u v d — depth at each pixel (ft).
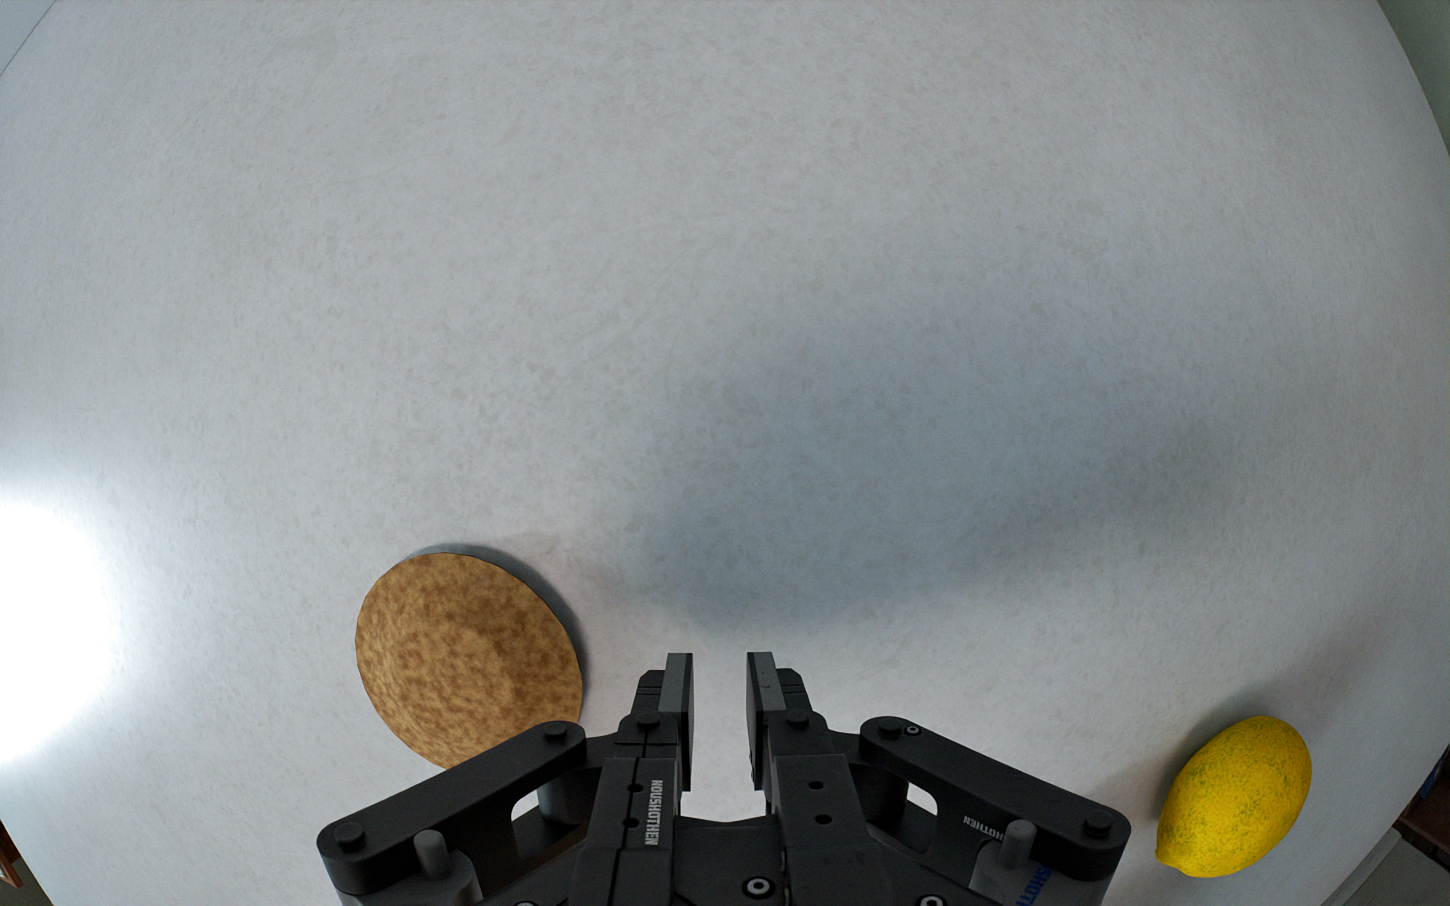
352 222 0.618
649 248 0.626
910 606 0.662
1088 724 0.681
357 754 0.682
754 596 0.660
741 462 0.647
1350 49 0.557
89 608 0.668
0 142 0.557
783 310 0.632
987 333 0.634
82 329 0.622
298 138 0.605
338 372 0.635
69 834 0.741
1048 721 0.679
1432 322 0.621
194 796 0.700
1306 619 0.675
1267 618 0.672
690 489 0.649
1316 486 0.653
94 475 0.645
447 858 0.237
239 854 0.710
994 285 0.629
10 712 0.705
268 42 0.585
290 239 0.619
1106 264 0.626
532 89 0.606
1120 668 0.674
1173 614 0.668
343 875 0.203
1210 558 0.661
